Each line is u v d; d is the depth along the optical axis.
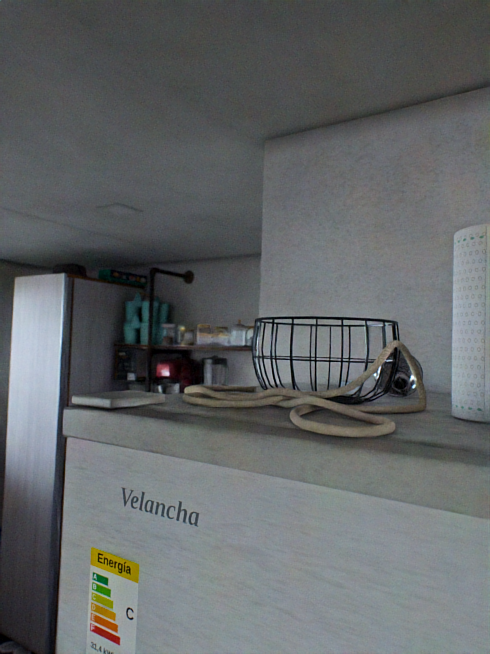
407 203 1.043
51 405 2.712
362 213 1.096
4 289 3.269
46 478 2.703
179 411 0.588
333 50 0.864
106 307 2.960
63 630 0.578
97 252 2.883
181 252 2.798
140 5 0.766
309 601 0.414
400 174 1.054
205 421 0.509
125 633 0.524
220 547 0.465
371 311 1.074
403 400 0.772
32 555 2.732
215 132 1.206
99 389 2.918
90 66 0.938
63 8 0.780
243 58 0.895
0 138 1.289
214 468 0.473
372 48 0.855
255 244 2.515
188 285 3.040
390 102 1.038
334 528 0.405
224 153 1.335
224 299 2.886
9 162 1.461
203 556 0.475
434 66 0.905
